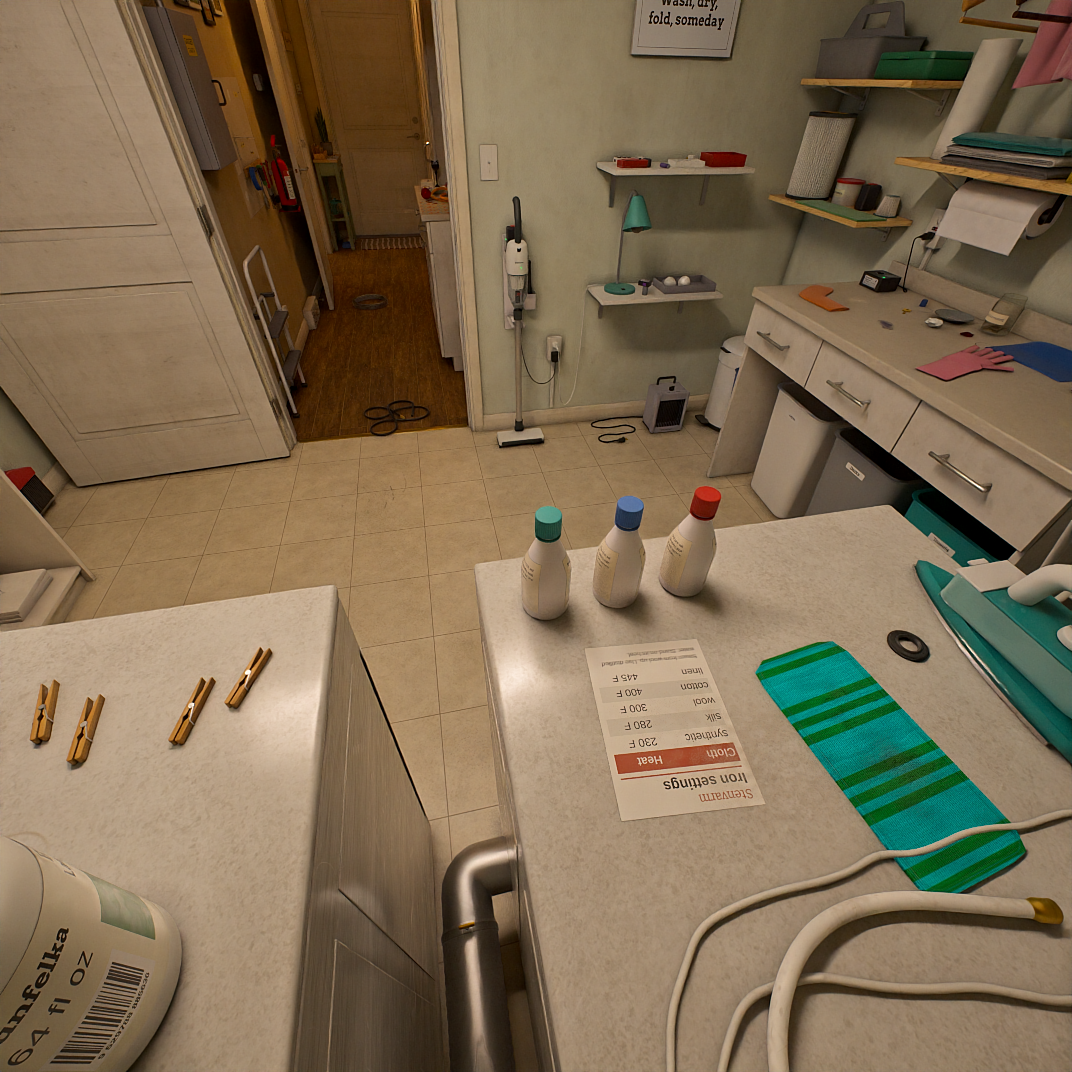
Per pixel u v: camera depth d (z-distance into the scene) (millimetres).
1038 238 1526
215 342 2153
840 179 2079
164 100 1715
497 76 1842
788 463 2151
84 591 1914
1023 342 1540
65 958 277
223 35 2829
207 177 2310
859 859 438
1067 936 400
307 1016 385
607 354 2682
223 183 2505
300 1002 380
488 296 2353
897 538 747
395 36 5046
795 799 473
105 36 1521
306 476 2480
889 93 1920
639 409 2948
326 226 5374
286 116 3457
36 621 1698
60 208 1738
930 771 490
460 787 1410
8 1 1430
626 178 2150
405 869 867
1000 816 461
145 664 569
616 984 375
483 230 2166
